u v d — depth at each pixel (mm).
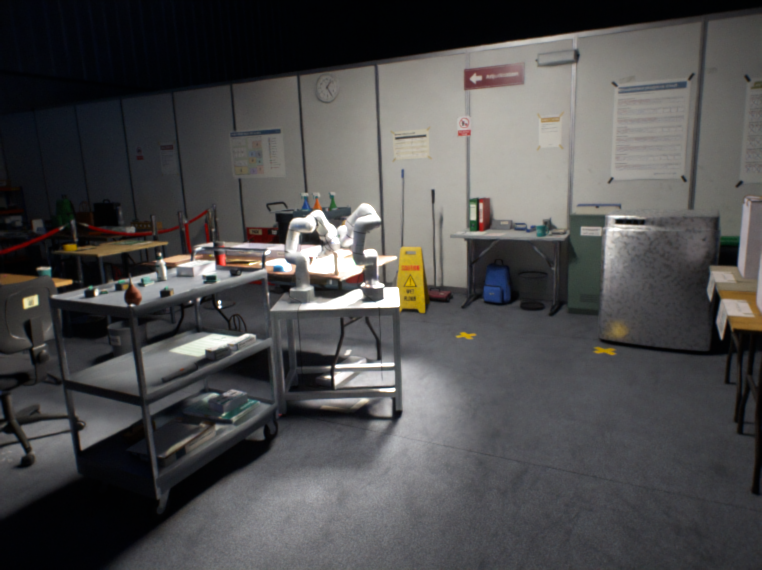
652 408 3073
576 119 5080
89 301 2234
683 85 4643
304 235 6179
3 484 2569
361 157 6170
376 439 2850
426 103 5702
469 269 5394
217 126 7018
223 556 2030
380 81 5885
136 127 7677
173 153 7450
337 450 2755
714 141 4627
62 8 9958
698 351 3924
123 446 2471
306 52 16647
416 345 4299
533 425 2932
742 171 4575
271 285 6740
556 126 5166
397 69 5771
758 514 2143
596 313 4907
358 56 19424
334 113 6214
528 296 5614
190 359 2539
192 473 2598
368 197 6231
